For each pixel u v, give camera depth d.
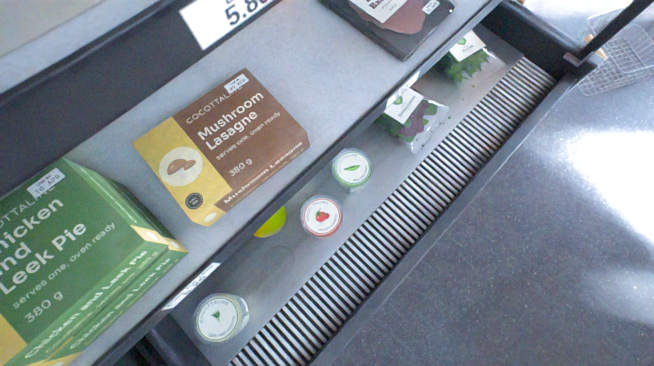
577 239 1.207
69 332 0.297
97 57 0.139
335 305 0.705
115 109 0.162
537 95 0.884
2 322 0.268
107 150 0.412
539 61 0.907
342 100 0.446
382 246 0.742
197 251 0.376
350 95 0.449
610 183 1.282
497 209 1.233
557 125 1.357
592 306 1.134
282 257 0.726
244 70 0.404
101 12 0.147
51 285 0.277
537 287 1.148
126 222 0.296
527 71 0.908
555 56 0.864
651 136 1.354
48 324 0.268
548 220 1.226
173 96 0.439
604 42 0.761
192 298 0.693
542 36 0.851
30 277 0.279
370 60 0.468
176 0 0.147
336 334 0.649
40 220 0.294
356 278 0.718
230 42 0.470
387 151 0.816
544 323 1.111
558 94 0.845
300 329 0.688
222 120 0.381
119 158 0.409
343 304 0.700
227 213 0.391
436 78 0.890
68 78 0.136
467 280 1.147
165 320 0.650
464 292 1.134
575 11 1.554
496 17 0.906
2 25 0.141
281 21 0.485
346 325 0.654
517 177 1.278
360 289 0.717
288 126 0.381
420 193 0.789
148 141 0.369
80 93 0.144
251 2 0.179
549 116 1.370
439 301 1.122
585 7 1.563
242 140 0.374
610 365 1.079
